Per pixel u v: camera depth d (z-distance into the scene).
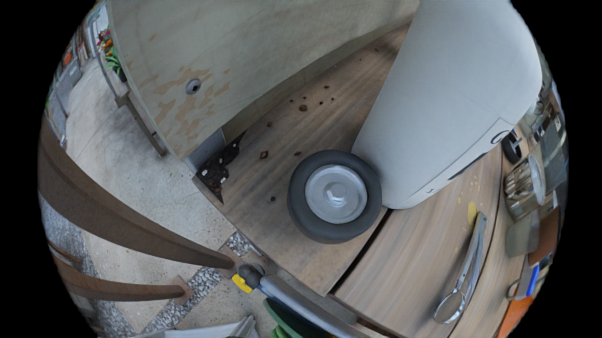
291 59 0.164
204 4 0.070
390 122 0.121
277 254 0.156
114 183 0.970
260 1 0.094
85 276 0.209
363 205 0.134
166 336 0.545
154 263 0.827
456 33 0.055
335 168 0.145
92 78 1.430
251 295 0.845
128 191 0.969
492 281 0.147
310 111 0.220
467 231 0.176
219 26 0.088
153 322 0.661
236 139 0.195
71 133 1.060
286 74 0.174
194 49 0.087
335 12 0.158
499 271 0.153
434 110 0.088
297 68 0.181
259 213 0.168
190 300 0.785
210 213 0.996
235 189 0.175
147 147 1.112
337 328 0.178
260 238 0.160
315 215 0.125
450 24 0.055
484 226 0.172
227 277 0.864
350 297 0.144
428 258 0.162
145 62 0.067
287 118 0.213
